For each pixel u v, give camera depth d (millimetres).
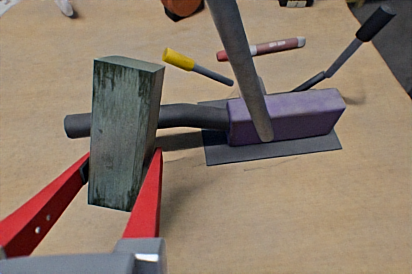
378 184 318
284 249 282
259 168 329
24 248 128
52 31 460
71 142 350
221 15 163
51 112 374
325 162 333
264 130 278
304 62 420
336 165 331
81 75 409
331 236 288
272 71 411
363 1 1809
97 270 88
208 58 427
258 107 244
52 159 337
